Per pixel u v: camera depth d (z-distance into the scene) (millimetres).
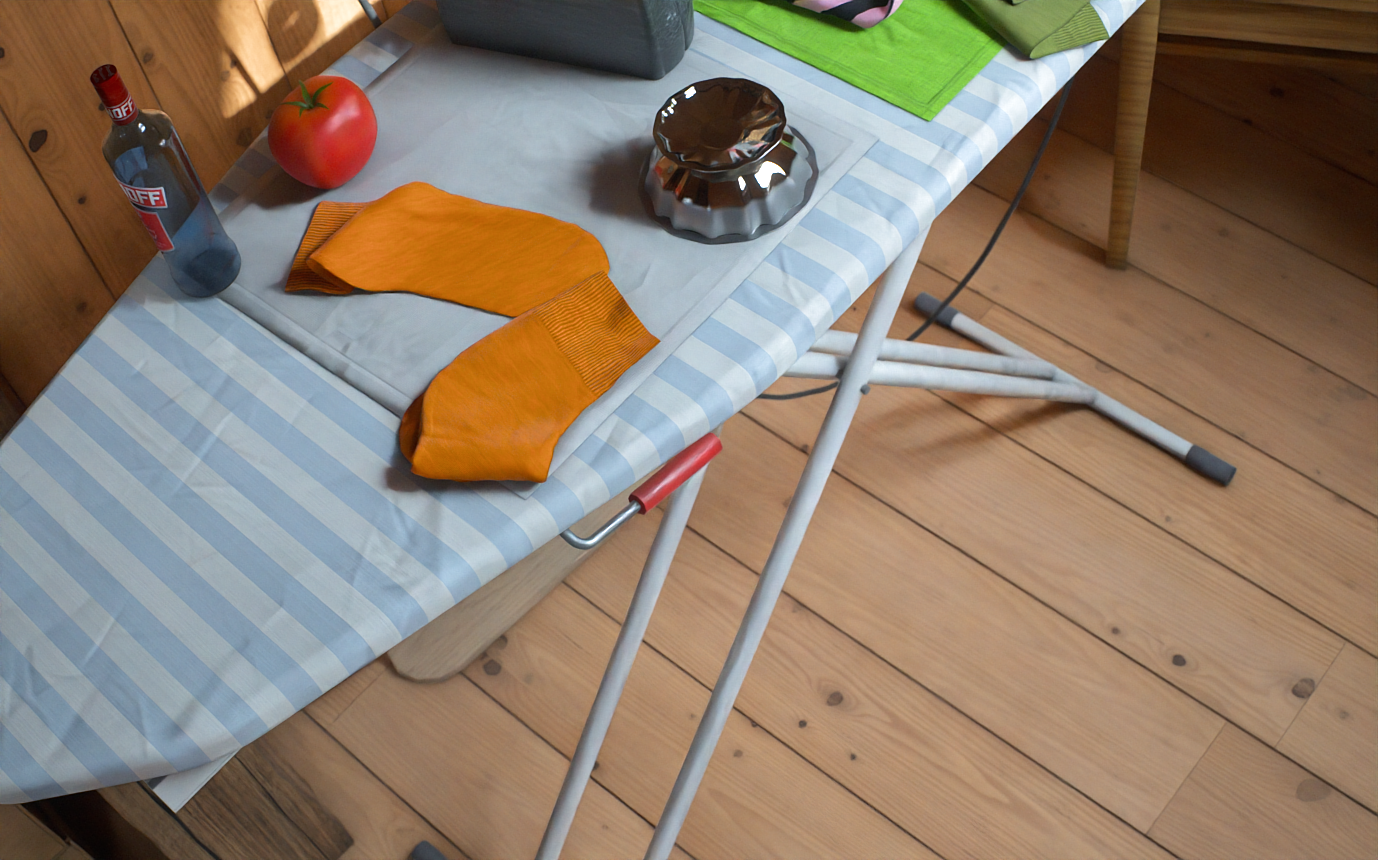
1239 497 1739
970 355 1622
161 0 1168
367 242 887
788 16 967
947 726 1636
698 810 1620
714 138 868
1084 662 1655
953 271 1974
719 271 857
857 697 1669
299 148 895
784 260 857
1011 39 922
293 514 806
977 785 1595
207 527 809
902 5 959
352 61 1000
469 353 845
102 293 1266
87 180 1198
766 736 1657
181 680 759
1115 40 2173
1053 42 923
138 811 1341
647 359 830
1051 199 2021
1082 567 1718
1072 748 1602
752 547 1789
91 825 1695
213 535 805
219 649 766
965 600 1716
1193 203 1987
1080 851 1540
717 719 1364
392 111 966
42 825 1439
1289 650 1627
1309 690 1599
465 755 1689
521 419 814
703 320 840
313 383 853
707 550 1795
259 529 804
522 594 1780
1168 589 1688
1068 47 921
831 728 1653
